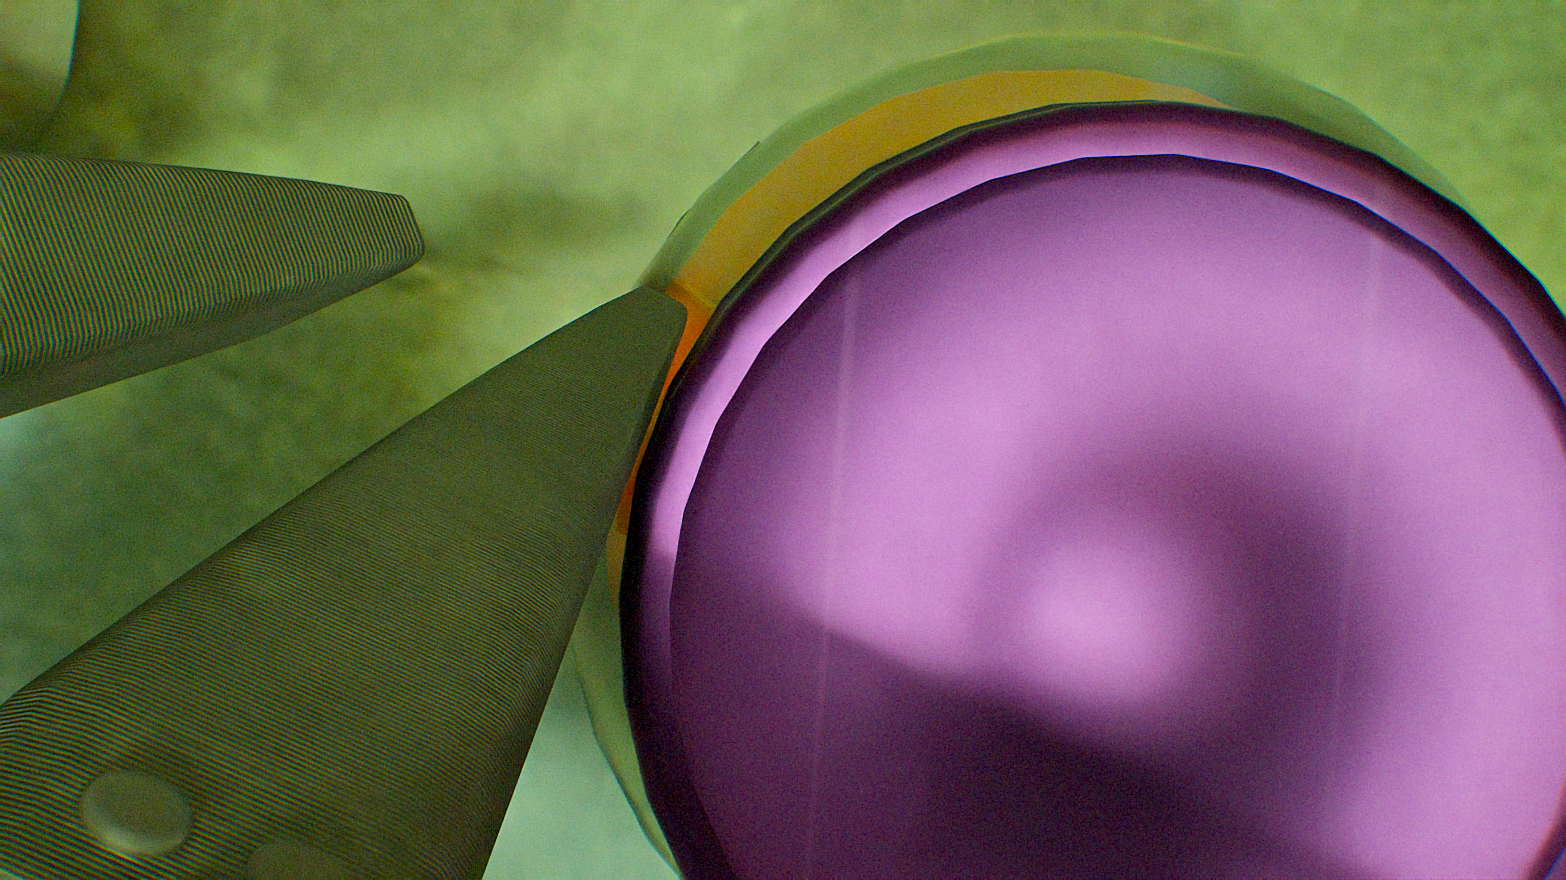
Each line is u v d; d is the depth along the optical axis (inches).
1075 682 6.25
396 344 12.08
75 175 5.33
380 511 5.22
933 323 6.22
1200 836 6.29
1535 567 6.23
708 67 11.97
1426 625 6.24
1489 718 6.26
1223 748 6.26
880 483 6.25
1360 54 11.90
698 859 6.29
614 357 6.46
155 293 5.41
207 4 11.99
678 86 11.98
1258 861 6.29
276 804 4.19
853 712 6.29
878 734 6.29
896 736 6.29
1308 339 6.20
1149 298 6.20
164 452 12.14
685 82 11.97
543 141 12.01
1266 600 6.23
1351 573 6.24
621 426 6.12
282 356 12.10
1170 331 6.21
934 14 11.93
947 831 6.30
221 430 12.13
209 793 4.15
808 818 6.31
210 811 4.11
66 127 12.05
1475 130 11.92
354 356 12.09
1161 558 6.22
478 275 12.05
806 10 11.94
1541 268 11.95
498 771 4.63
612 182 12.01
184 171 5.58
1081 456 6.23
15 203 5.18
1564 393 6.17
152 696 4.30
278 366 12.10
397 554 5.09
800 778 6.30
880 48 11.95
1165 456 6.23
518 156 12.01
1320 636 6.25
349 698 4.56
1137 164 6.17
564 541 5.47
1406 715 6.26
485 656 4.89
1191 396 6.22
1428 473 6.22
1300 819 6.28
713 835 6.29
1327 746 6.27
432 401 12.10
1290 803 6.28
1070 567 6.23
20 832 3.89
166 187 5.51
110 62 12.02
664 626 6.25
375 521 5.17
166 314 5.43
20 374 5.16
